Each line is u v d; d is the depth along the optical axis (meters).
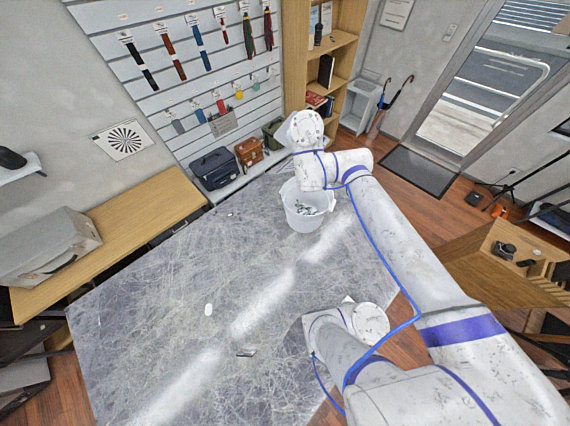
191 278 1.124
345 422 1.349
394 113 2.675
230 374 0.894
